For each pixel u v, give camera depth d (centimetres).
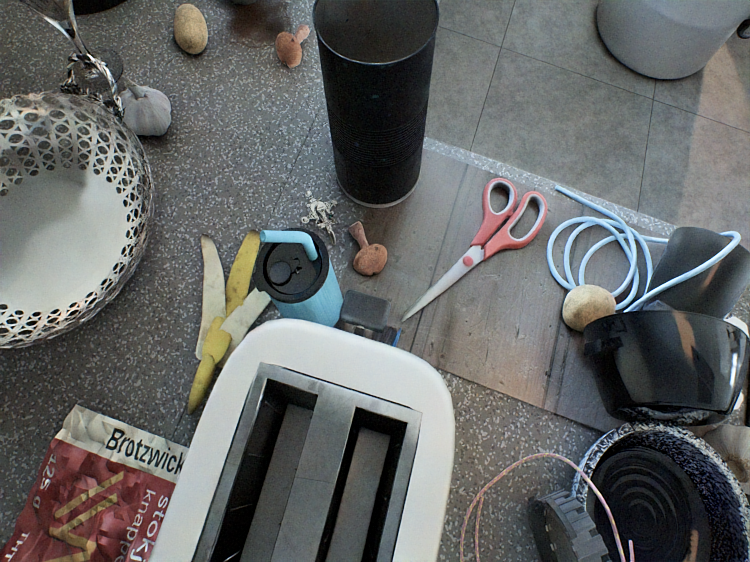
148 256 51.3
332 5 40.8
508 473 45.7
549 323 50.7
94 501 42.1
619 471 45.3
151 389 46.7
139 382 46.9
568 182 164.4
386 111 40.5
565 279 52.5
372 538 33.2
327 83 40.8
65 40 60.5
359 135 43.6
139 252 44.6
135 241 49.5
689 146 172.2
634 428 42.7
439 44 182.2
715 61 186.8
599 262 53.4
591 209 55.6
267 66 60.6
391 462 33.4
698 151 171.7
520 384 48.4
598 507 44.1
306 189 55.0
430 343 49.4
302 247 38.8
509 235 52.7
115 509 42.6
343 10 42.2
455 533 43.8
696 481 44.3
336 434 27.9
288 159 56.2
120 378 46.9
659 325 38.7
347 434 28.0
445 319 50.3
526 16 189.5
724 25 156.8
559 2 193.1
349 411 28.4
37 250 50.3
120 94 53.6
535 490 45.3
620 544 39.0
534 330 50.4
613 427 47.4
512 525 44.2
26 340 44.1
